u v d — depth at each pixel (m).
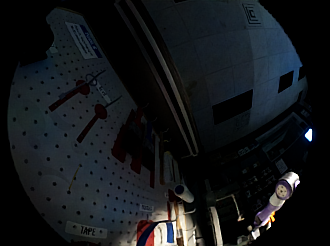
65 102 0.128
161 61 0.367
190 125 0.570
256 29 0.754
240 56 1.153
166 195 0.356
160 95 0.500
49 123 0.090
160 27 1.011
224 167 1.977
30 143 0.053
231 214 1.126
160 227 0.207
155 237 0.161
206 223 1.246
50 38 0.059
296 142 0.969
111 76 0.312
